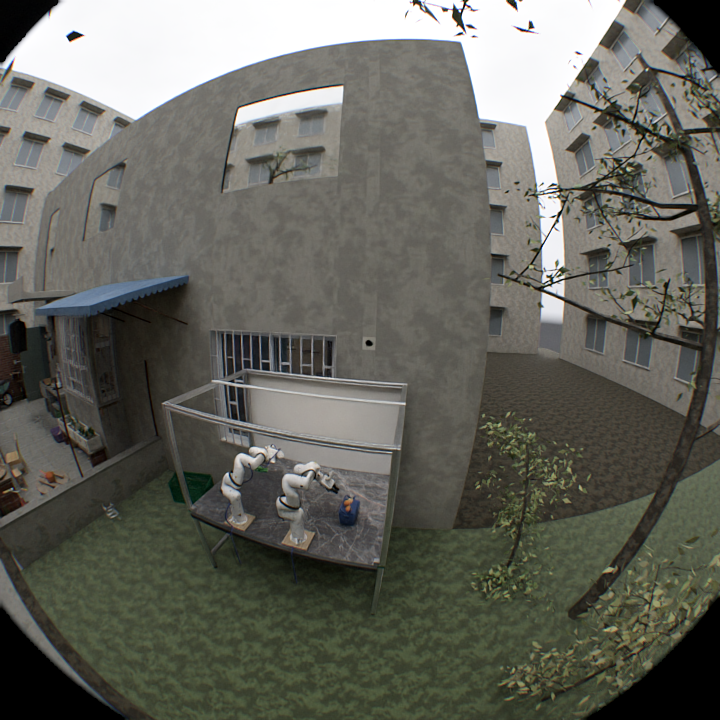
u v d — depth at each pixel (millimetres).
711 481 1237
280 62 2354
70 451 2833
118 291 2203
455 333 2430
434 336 2468
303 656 1075
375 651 1162
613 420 4843
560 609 1127
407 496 2704
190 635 991
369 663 1038
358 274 2528
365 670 966
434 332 2464
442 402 2523
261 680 753
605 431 4411
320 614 1549
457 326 2419
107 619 678
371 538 1721
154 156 2840
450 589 1781
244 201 2650
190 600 1377
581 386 7845
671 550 875
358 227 2475
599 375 9112
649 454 3003
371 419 2565
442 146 2223
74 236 3440
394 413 2514
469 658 950
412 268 2433
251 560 2096
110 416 3147
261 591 1722
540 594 1412
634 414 4874
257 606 1534
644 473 2569
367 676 904
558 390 7628
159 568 1609
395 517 2765
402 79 2166
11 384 3273
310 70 2316
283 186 2555
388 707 574
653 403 5239
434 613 1522
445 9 615
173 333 3021
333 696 692
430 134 2225
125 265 3112
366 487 2385
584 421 5119
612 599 885
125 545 1692
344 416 2616
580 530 2071
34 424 2979
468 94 2065
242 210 2665
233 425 1520
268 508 1984
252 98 2485
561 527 2247
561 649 667
